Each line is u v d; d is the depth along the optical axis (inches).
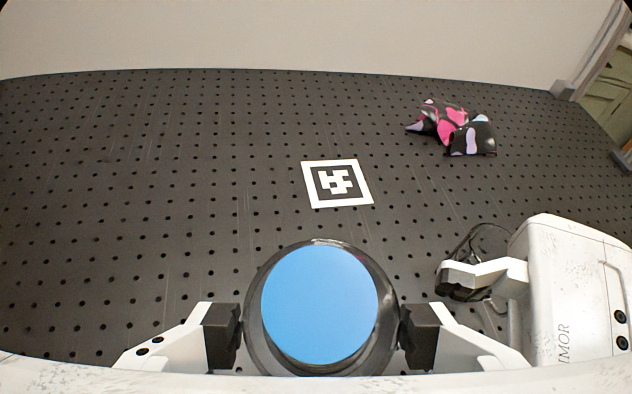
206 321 4.02
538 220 7.13
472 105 24.28
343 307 2.72
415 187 17.78
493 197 18.20
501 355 3.28
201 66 22.15
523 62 25.83
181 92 20.23
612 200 19.97
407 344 4.28
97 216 13.91
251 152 17.70
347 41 22.46
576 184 20.31
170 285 12.53
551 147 22.66
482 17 22.17
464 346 3.65
